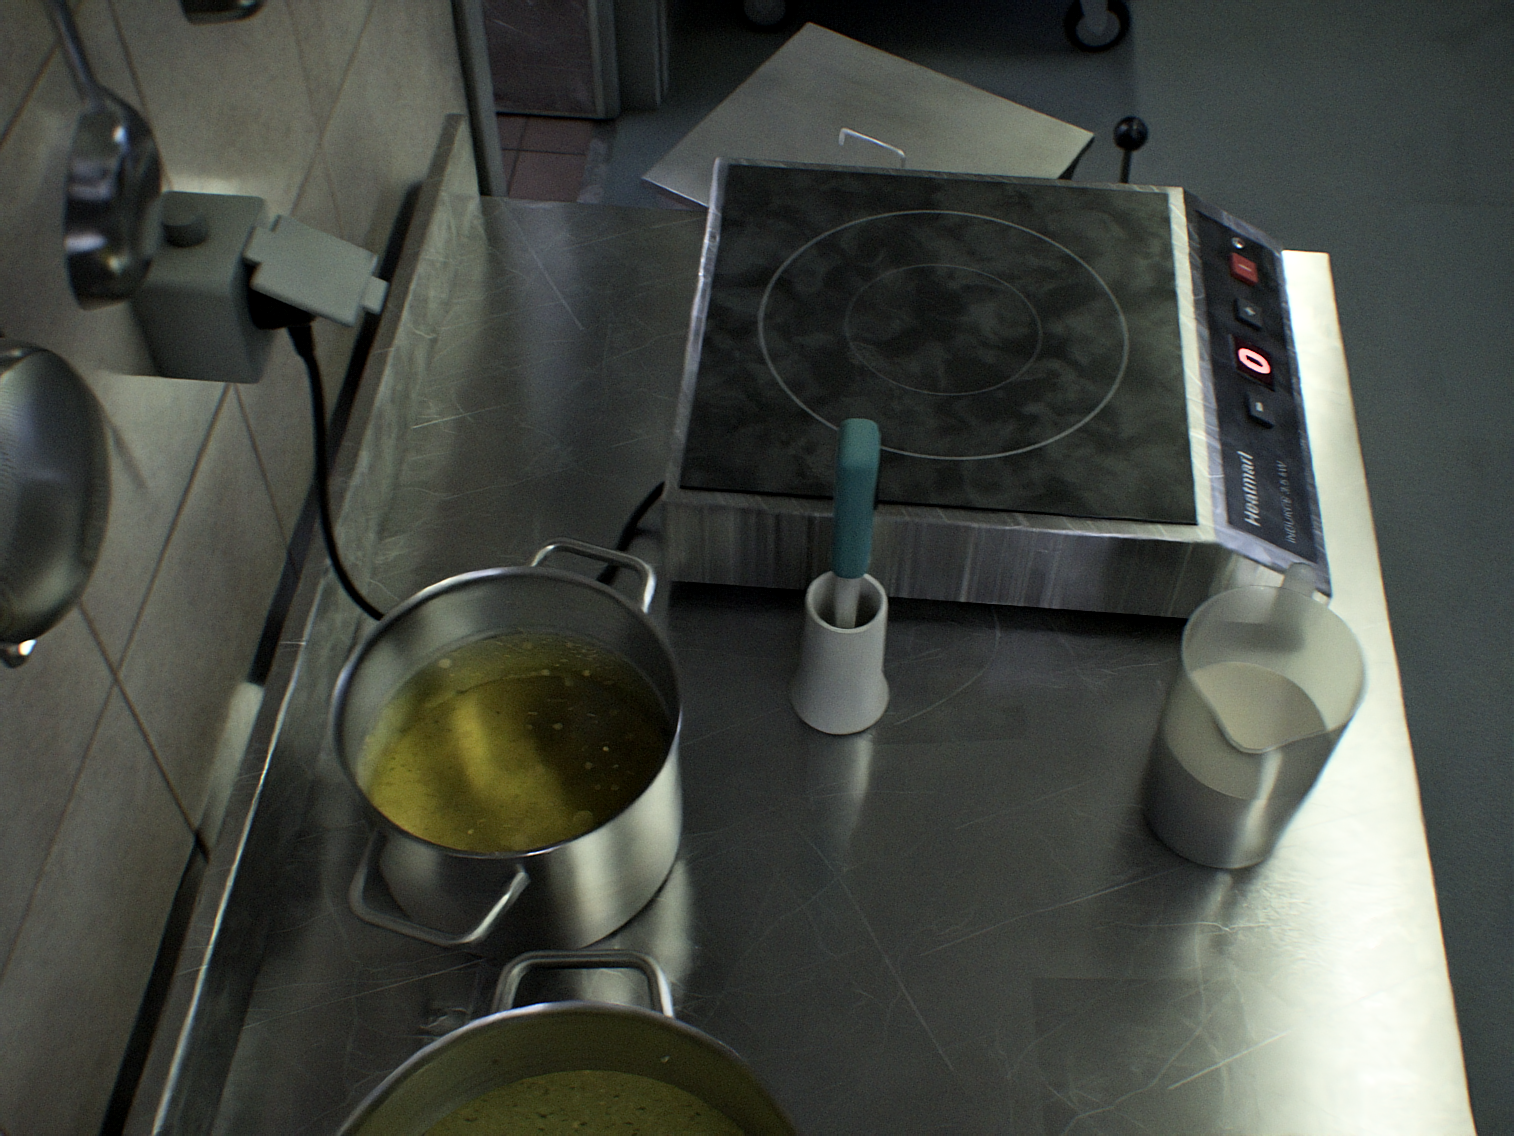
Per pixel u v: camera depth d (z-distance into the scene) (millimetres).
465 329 1312
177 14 896
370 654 978
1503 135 2879
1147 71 2964
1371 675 1135
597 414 1261
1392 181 2800
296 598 1054
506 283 1343
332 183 1175
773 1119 782
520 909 946
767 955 1004
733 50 2973
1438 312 2614
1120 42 3013
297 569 1161
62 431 652
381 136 1283
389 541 1185
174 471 936
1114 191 1276
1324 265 1378
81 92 646
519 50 2740
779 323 1183
